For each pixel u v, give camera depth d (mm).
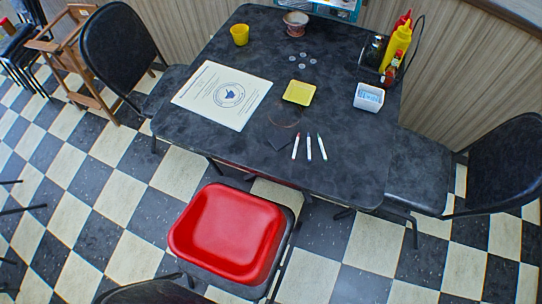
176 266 1268
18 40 1338
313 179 693
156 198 1440
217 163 1537
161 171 1518
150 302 549
